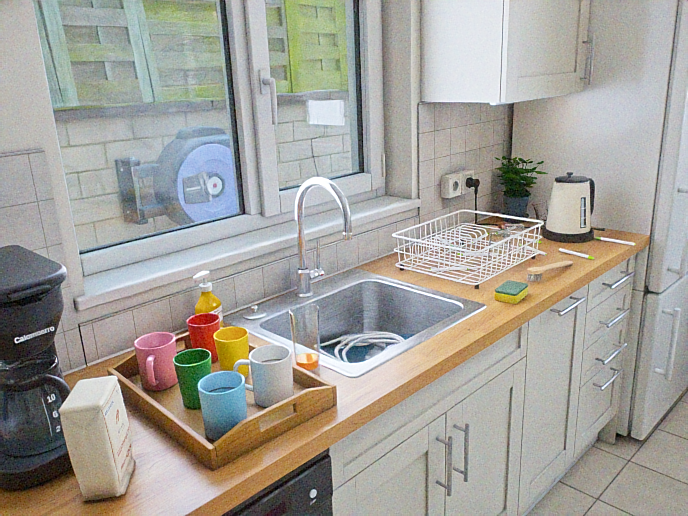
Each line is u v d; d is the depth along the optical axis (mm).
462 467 1647
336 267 1970
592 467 2402
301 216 1719
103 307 1437
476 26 1908
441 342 1467
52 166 1295
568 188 2155
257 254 1712
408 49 2050
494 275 1832
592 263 1966
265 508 1094
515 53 1893
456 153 2327
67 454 1038
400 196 2236
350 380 1311
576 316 1998
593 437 2535
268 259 1771
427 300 1772
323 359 1404
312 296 1786
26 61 1222
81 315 1402
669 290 2355
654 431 2611
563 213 2179
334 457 1233
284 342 1498
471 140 2383
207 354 1232
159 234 1676
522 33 1915
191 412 1199
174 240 1680
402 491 1454
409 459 1435
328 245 1923
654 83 2119
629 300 2336
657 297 2295
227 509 996
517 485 1911
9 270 1017
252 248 1698
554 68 2103
